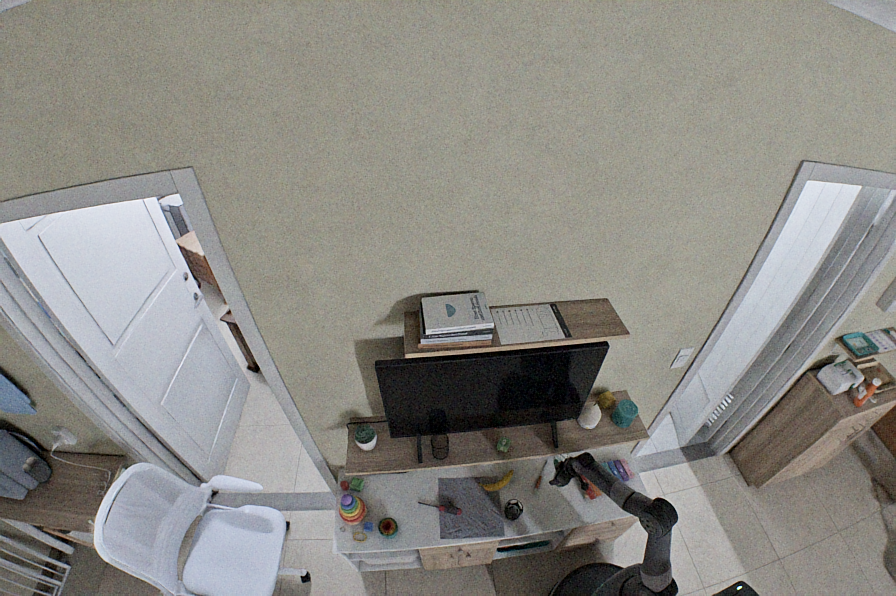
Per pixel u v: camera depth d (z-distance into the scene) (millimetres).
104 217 1394
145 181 752
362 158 807
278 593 1715
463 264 1025
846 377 1542
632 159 867
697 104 782
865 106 782
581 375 1199
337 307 1078
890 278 1311
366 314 1107
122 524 1171
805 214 1428
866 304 1412
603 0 633
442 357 1083
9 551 1330
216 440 2213
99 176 733
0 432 1233
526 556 1905
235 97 684
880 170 926
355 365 1251
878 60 693
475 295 1063
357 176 832
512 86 737
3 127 605
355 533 1473
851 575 1549
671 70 729
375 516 1541
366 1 607
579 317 1095
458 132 792
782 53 699
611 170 882
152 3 540
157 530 1312
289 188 830
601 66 720
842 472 2079
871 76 724
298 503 2121
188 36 593
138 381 1565
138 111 663
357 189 853
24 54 528
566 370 1170
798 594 1548
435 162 831
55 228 1126
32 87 574
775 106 787
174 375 1870
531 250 1018
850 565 1595
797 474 2042
